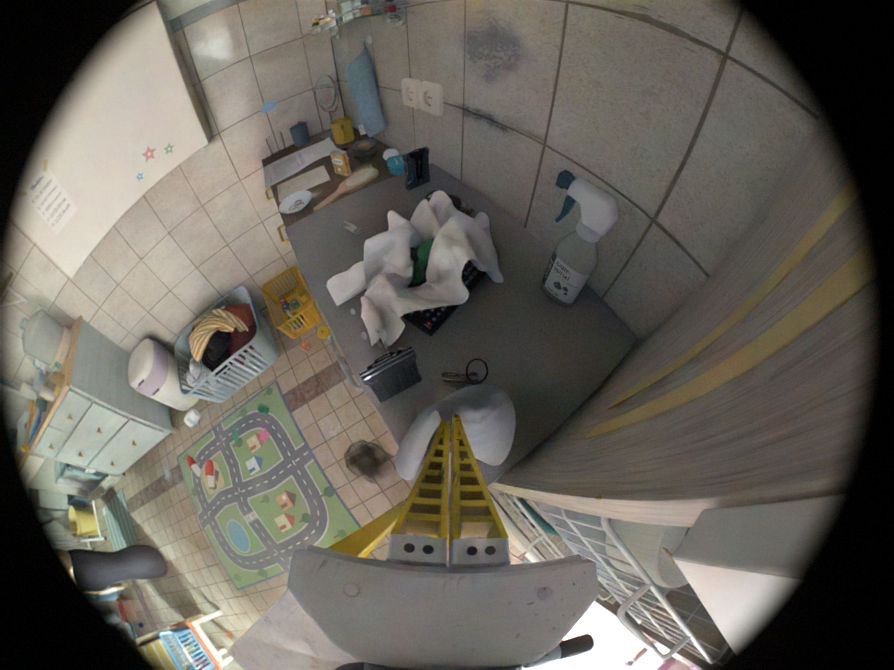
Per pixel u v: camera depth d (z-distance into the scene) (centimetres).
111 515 58.3
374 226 50.8
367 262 38.3
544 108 30.3
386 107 64.1
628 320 39.8
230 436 107.0
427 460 13.2
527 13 18.4
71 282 37.5
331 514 93.2
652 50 11.4
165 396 92.7
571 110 27.0
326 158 75.9
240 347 112.6
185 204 71.9
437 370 36.9
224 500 89.8
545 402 34.3
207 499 88.2
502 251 47.0
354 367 37.3
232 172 78.9
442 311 38.8
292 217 60.5
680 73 11.0
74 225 24.9
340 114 89.7
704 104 11.2
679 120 15.4
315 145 83.1
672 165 20.0
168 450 97.9
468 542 9.0
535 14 17.8
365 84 56.2
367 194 56.4
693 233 22.3
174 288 91.6
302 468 102.6
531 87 29.0
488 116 40.1
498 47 26.8
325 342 132.9
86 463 45.4
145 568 41.0
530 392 35.1
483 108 39.6
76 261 31.1
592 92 22.3
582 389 34.9
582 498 10.9
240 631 48.2
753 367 5.2
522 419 33.4
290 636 16.5
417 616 5.5
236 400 117.0
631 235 31.6
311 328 137.0
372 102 61.6
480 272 42.0
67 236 23.7
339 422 114.0
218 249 98.9
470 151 50.5
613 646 44.8
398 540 8.9
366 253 37.3
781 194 7.2
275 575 73.8
